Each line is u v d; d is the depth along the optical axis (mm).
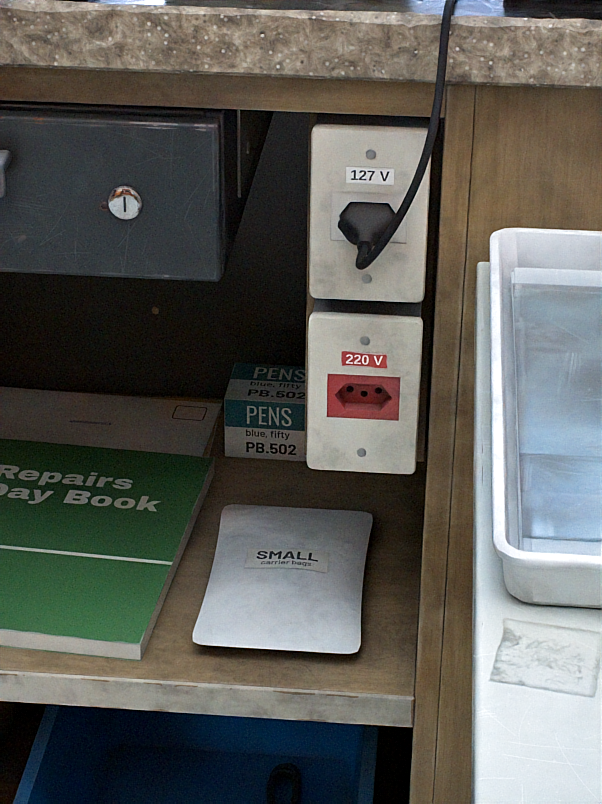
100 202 1120
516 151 1098
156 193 1114
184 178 1107
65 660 1340
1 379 1717
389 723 1315
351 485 1566
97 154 1105
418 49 1042
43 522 1479
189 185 1109
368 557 1467
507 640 746
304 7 1048
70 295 1667
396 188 1107
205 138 1094
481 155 1101
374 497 1549
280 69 1055
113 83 1100
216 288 1650
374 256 1038
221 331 1671
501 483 799
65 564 1425
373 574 1445
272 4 1053
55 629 1348
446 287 1146
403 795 1748
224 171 1123
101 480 1539
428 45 1040
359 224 1091
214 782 1756
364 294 1144
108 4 1050
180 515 1491
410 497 1550
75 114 1103
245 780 1759
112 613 1367
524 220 1119
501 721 699
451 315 1155
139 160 1104
